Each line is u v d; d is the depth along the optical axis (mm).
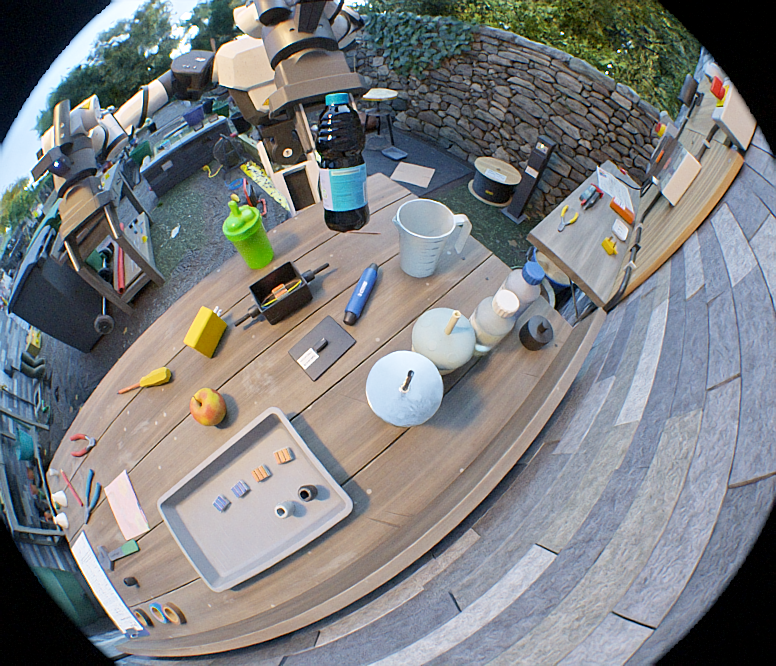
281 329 435
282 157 703
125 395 366
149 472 311
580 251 589
